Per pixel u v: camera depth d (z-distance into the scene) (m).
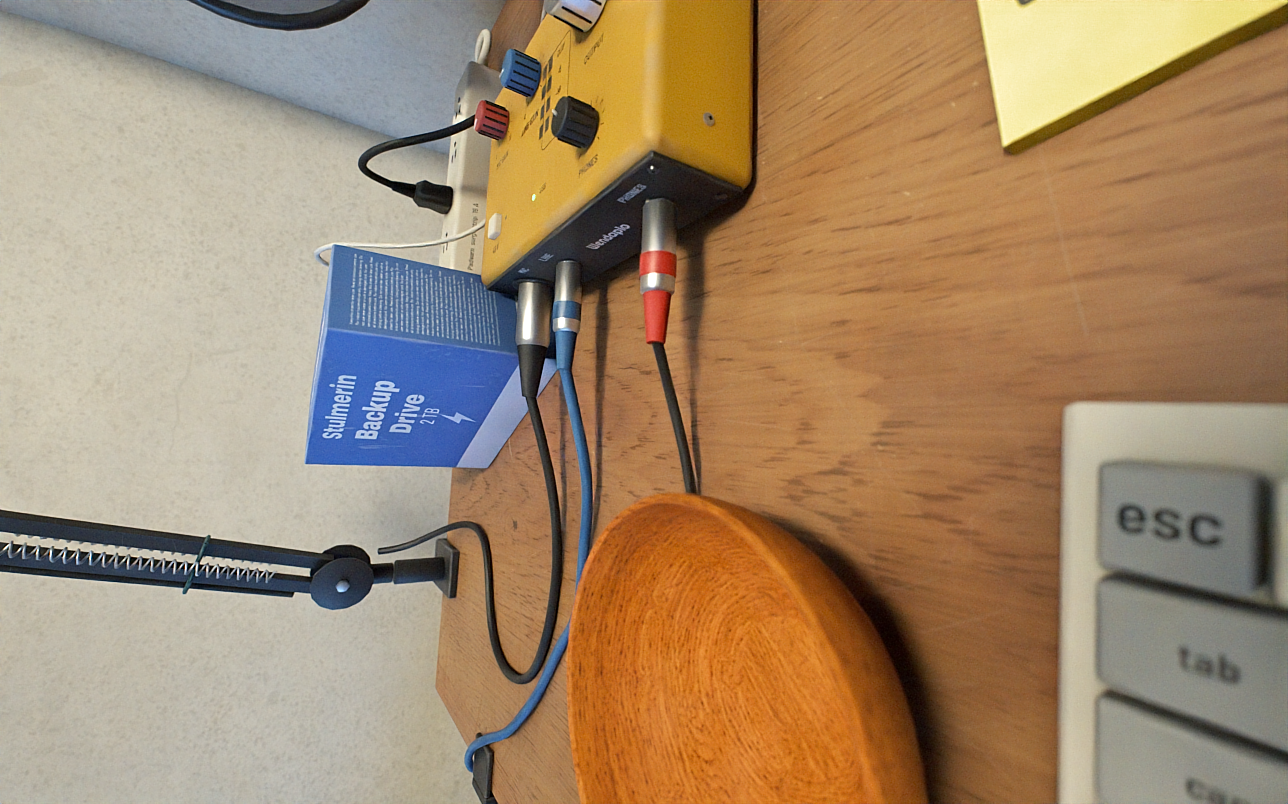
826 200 0.176
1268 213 0.094
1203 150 0.102
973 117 0.138
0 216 0.604
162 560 0.384
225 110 0.724
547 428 0.350
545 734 0.313
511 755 0.352
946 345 0.139
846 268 0.167
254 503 0.724
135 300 0.665
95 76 0.654
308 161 0.775
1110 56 0.110
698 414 0.222
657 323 0.200
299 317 0.761
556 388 0.344
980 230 0.134
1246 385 0.095
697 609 0.184
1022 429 0.123
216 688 0.694
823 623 0.102
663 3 0.182
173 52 0.675
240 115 0.733
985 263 0.133
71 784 0.617
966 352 0.135
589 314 0.314
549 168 0.245
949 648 0.132
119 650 0.645
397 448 0.383
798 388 0.179
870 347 0.158
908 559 0.142
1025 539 0.120
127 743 0.646
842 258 0.169
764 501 0.187
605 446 0.284
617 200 0.209
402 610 0.821
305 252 0.769
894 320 0.152
